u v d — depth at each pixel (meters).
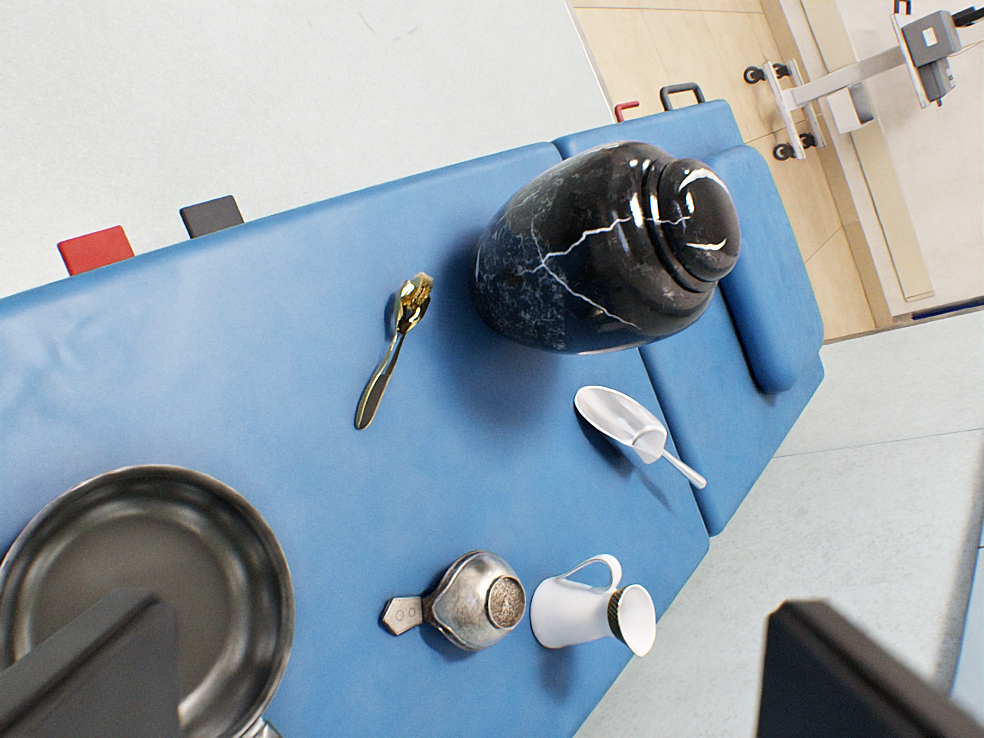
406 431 0.684
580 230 0.621
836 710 0.070
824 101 3.674
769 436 1.244
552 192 0.651
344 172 1.464
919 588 0.929
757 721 0.090
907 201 3.612
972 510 1.038
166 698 0.083
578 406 0.867
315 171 1.412
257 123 1.334
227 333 0.573
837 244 3.714
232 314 0.579
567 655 0.780
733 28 3.271
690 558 0.991
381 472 0.655
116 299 0.513
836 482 1.310
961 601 0.869
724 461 1.110
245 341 0.583
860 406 1.586
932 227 3.584
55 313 0.480
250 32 1.358
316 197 1.402
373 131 1.541
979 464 1.147
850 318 3.626
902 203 3.608
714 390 1.128
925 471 1.205
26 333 0.464
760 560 1.174
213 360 0.560
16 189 1.008
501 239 0.690
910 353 1.755
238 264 0.591
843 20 3.458
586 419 0.862
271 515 0.570
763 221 1.234
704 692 0.924
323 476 0.611
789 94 3.236
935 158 3.457
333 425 0.628
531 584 0.762
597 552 0.849
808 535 1.182
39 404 0.462
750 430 1.194
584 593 0.735
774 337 1.195
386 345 0.687
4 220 0.989
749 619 1.035
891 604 0.925
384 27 1.624
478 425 0.752
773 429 1.261
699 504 1.062
